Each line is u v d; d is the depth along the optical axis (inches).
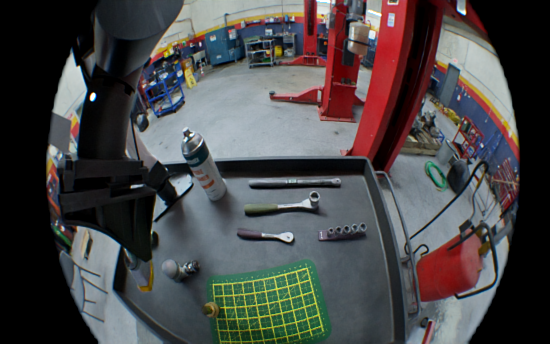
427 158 63.96
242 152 70.35
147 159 10.37
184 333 6.80
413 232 40.34
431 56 19.07
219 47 189.94
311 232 13.39
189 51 202.36
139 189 3.43
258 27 193.56
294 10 165.16
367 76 156.21
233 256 12.13
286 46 214.67
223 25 190.02
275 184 16.30
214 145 75.20
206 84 151.46
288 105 97.11
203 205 15.42
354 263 11.14
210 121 91.68
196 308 8.70
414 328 18.45
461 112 97.23
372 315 7.85
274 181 16.35
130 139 7.95
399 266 8.59
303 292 10.05
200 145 11.28
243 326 8.22
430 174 54.87
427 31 15.50
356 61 59.86
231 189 16.70
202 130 85.79
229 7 164.18
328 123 82.76
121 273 7.82
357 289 9.65
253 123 85.25
